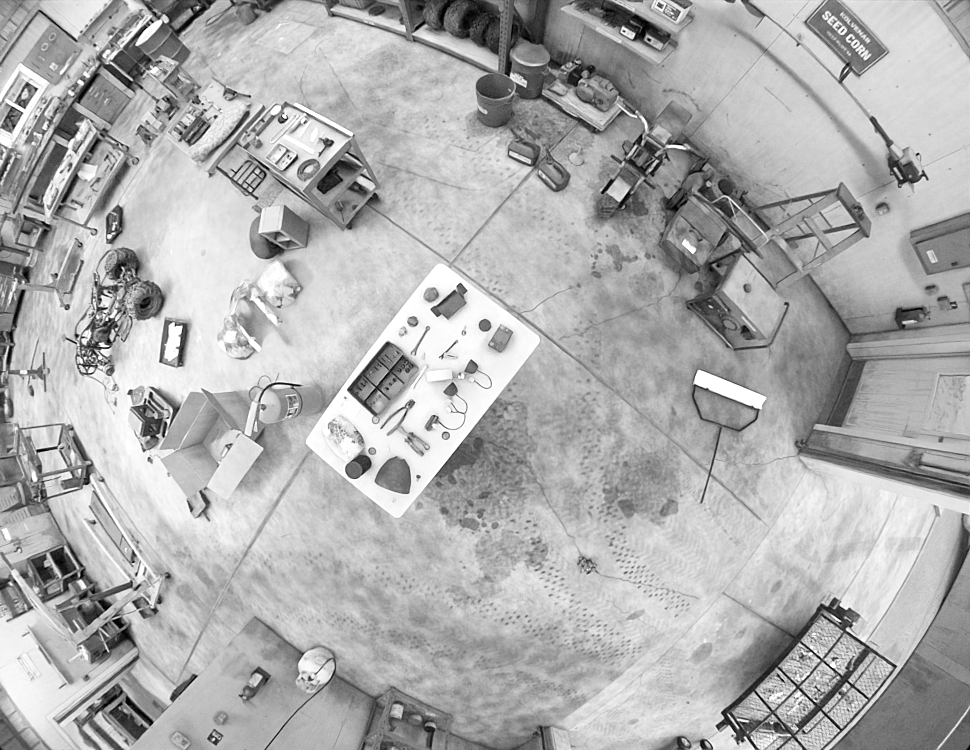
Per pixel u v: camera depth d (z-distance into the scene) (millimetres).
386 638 2370
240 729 1239
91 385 2409
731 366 2423
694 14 1290
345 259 2435
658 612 2377
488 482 2403
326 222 2442
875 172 1175
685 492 2402
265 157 1705
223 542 2383
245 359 2407
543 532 2395
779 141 1683
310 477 2401
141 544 2373
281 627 2366
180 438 2062
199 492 2353
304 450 2405
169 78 2045
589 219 2444
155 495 2388
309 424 2409
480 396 1677
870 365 2144
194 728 983
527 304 2430
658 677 2357
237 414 2212
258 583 2376
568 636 2373
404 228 2440
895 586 2353
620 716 2344
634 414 2414
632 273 2436
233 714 1322
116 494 2384
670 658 2363
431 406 1676
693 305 2432
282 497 2395
